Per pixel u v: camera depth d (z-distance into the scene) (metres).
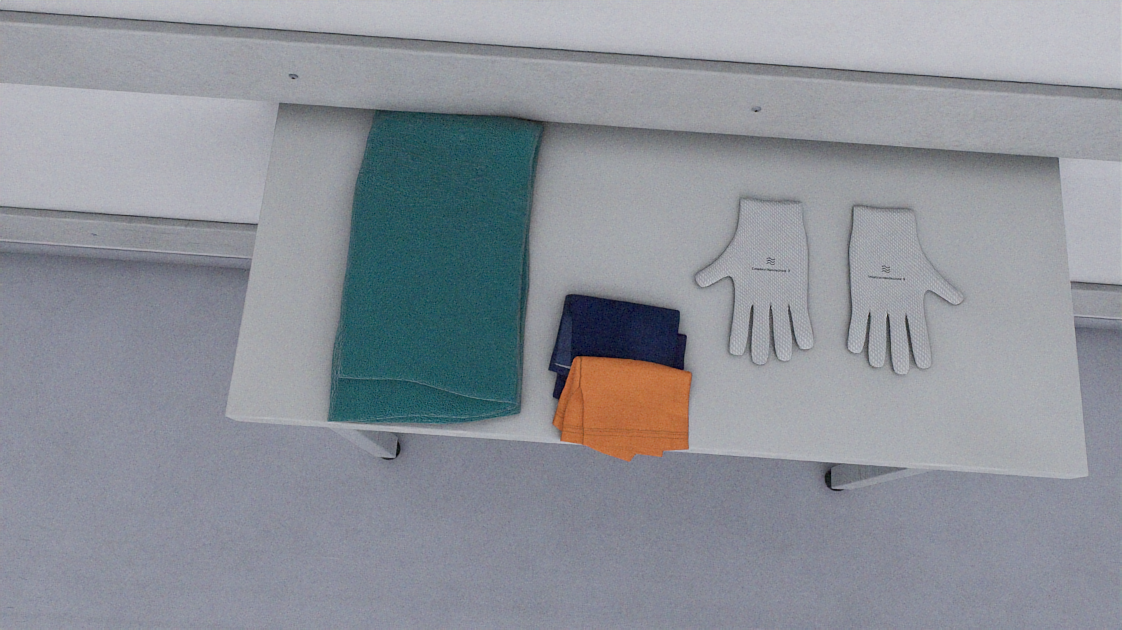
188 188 1.559
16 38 1.078
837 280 1.163
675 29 1.003
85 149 1.428
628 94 1.109
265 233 1.164
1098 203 1.370
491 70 1.076
